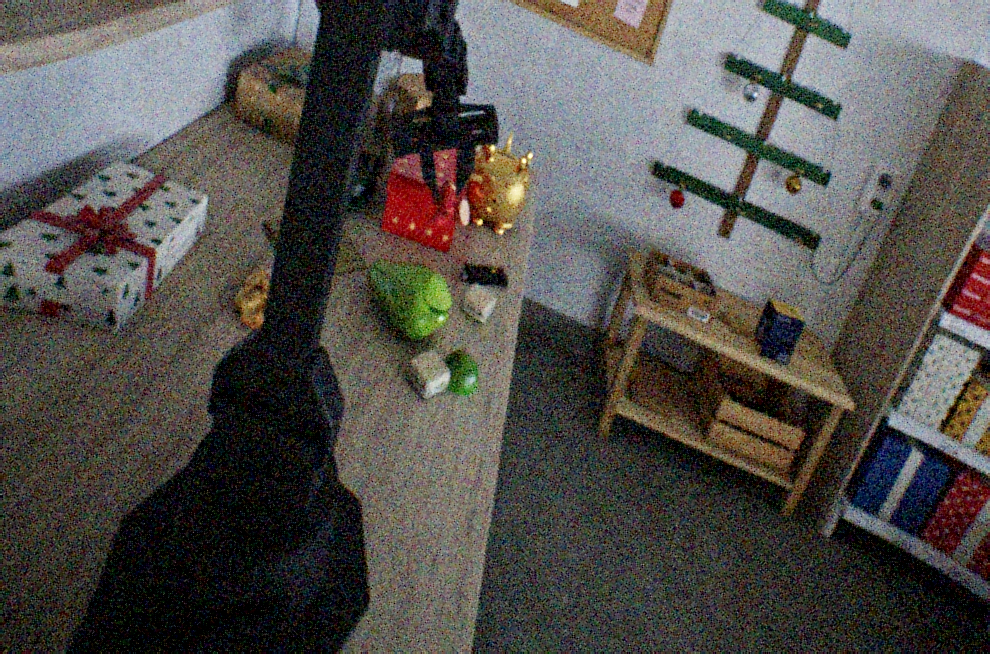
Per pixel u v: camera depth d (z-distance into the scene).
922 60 2.135
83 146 0.786
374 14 0.391
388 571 0.556
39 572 0.482
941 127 2.150
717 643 1.715
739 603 1.850
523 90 2.307
